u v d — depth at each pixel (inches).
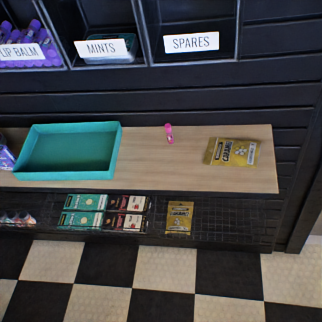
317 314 54.21
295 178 40.44
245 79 29.21
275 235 54.24
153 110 34.70
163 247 64.80
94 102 33.96
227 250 62.12
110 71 30.35
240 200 46.62
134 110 35.07
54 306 61.48
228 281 59.12
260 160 30.85
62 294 62.54
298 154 36.76
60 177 32.62
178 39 20.01
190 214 43.43
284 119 32.63
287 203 45.52
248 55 27.95
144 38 20.36
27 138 35.51
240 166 30.30
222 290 58.38
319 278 57.30
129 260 64.33
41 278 65.12
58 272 65.27
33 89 33.61
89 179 32.45
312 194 43.44
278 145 36.86
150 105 33.27
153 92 31.77
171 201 45.30
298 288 56.83
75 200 47.35
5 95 34.94
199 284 59.57
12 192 53.76
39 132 37.60
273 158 30.76
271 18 25.19
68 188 32.49
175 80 30.23
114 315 58.78
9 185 33.86
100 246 67.11
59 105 35.04
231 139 32.55
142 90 32.02
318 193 43.07
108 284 62.21
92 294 61.60
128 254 65.10
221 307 56.80
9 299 63.72
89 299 61.15
